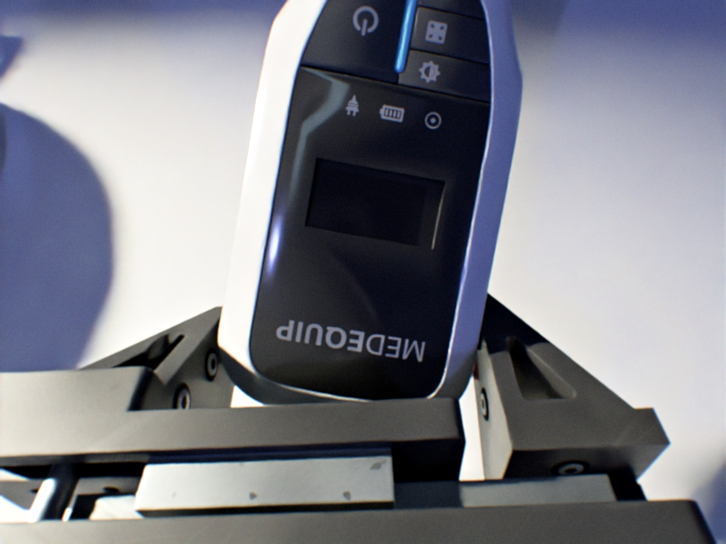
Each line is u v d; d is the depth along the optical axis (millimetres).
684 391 220
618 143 288
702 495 200
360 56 106
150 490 73
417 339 111
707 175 280
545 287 241
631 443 94
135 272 233
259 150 109
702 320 237
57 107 279
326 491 71
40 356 212
